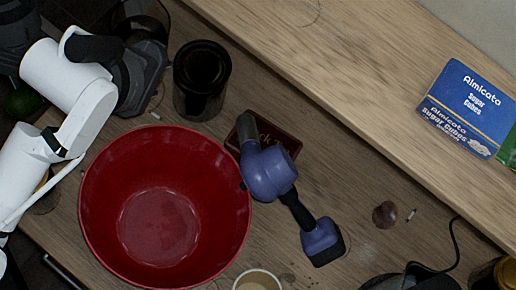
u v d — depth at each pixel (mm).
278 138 1350
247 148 1218
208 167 1294
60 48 875
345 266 1350
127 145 1241
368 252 1365
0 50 1078
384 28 1007
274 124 1359
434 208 1413
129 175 1302
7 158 880
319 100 963
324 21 998
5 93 2295
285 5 998
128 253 1285
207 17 988
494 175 955
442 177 944
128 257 1278
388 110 965
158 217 1323
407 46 1003
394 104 969
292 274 1332
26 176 887
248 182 1177
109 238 1269
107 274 1286
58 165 1340
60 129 866
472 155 960
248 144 1232
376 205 1399
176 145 1280
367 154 1432
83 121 865
